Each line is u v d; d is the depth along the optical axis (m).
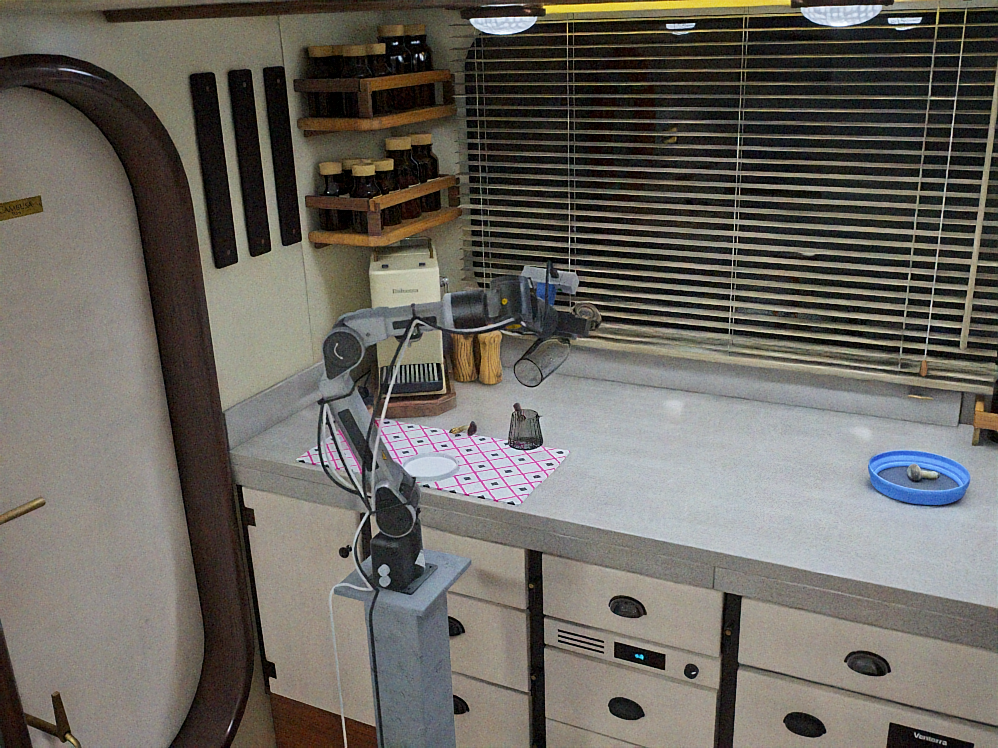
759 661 1.681
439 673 1.637
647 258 3.621
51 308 1.782
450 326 1.412
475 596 1.921
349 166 2.298
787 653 1.652
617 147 4.095
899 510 1.758
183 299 1.961
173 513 2.132
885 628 1.560
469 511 1.855
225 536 2.137
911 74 2.392
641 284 2.295
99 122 1.814
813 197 5.678
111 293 1.903
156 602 2.118
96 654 1.980
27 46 1.559
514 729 1.991
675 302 3.628
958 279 2.497
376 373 2.453
